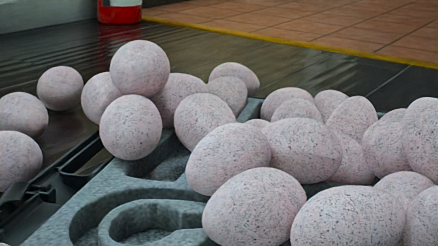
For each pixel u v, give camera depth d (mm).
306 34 1400
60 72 782
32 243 418
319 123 517
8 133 559
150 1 1669
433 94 964
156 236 486
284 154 505
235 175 474
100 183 513
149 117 543
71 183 531
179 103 625
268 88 956
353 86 989
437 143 460
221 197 415
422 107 479
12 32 1278
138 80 567
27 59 1065
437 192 368
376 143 522
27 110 656
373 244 369
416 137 472
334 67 1107
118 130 531
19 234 442
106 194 496
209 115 552
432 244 365
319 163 501
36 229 450
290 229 414
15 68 1004
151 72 574
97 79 617
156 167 615
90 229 492
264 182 412
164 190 514
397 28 1530
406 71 1102
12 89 891
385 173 524
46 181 528
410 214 379
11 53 1102
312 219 378
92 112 612
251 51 1204
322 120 632
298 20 1580
